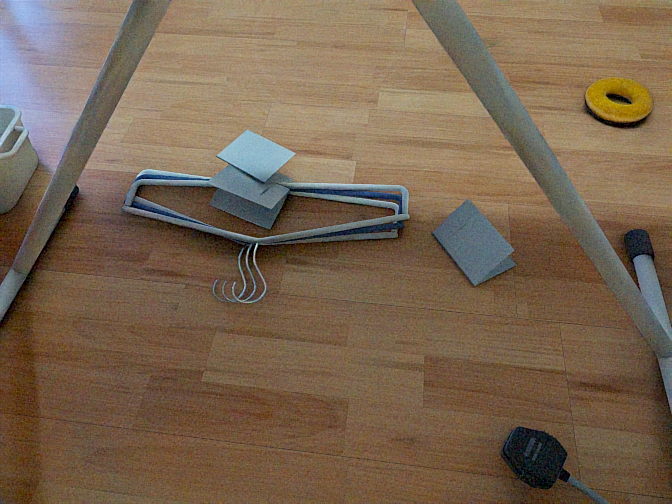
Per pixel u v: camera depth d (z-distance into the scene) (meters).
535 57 0.993
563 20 1.067
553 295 0.682
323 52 1.015
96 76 0.982
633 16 1.072
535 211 0.767
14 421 0.595
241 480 0.554
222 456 0.569
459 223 0.719
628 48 1.005
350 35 1.049
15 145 0.732
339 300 0.683
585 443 0.570
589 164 0.822
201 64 0.999
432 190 0.795
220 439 0.579
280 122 0.895
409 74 0.969
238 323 0.665
